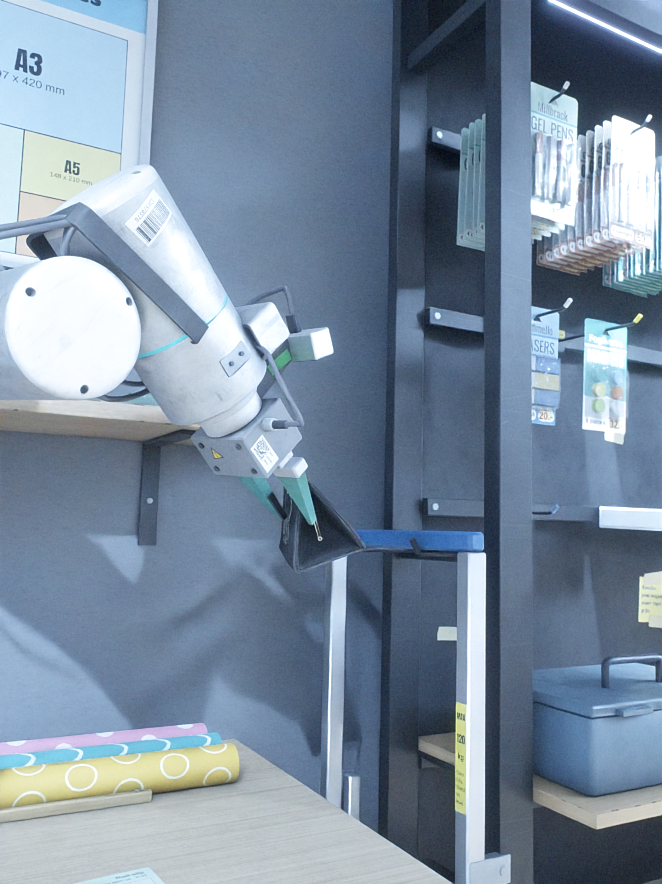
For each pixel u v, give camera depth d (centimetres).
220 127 115.6
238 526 111.6
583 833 123.5
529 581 91.1
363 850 70.2
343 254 124.0
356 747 117.7
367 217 126.9
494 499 90.9
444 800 111.5
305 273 120.4
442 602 114.2
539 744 93.1
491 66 97.6
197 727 96.2
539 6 134.7
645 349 135.9
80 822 75.1
